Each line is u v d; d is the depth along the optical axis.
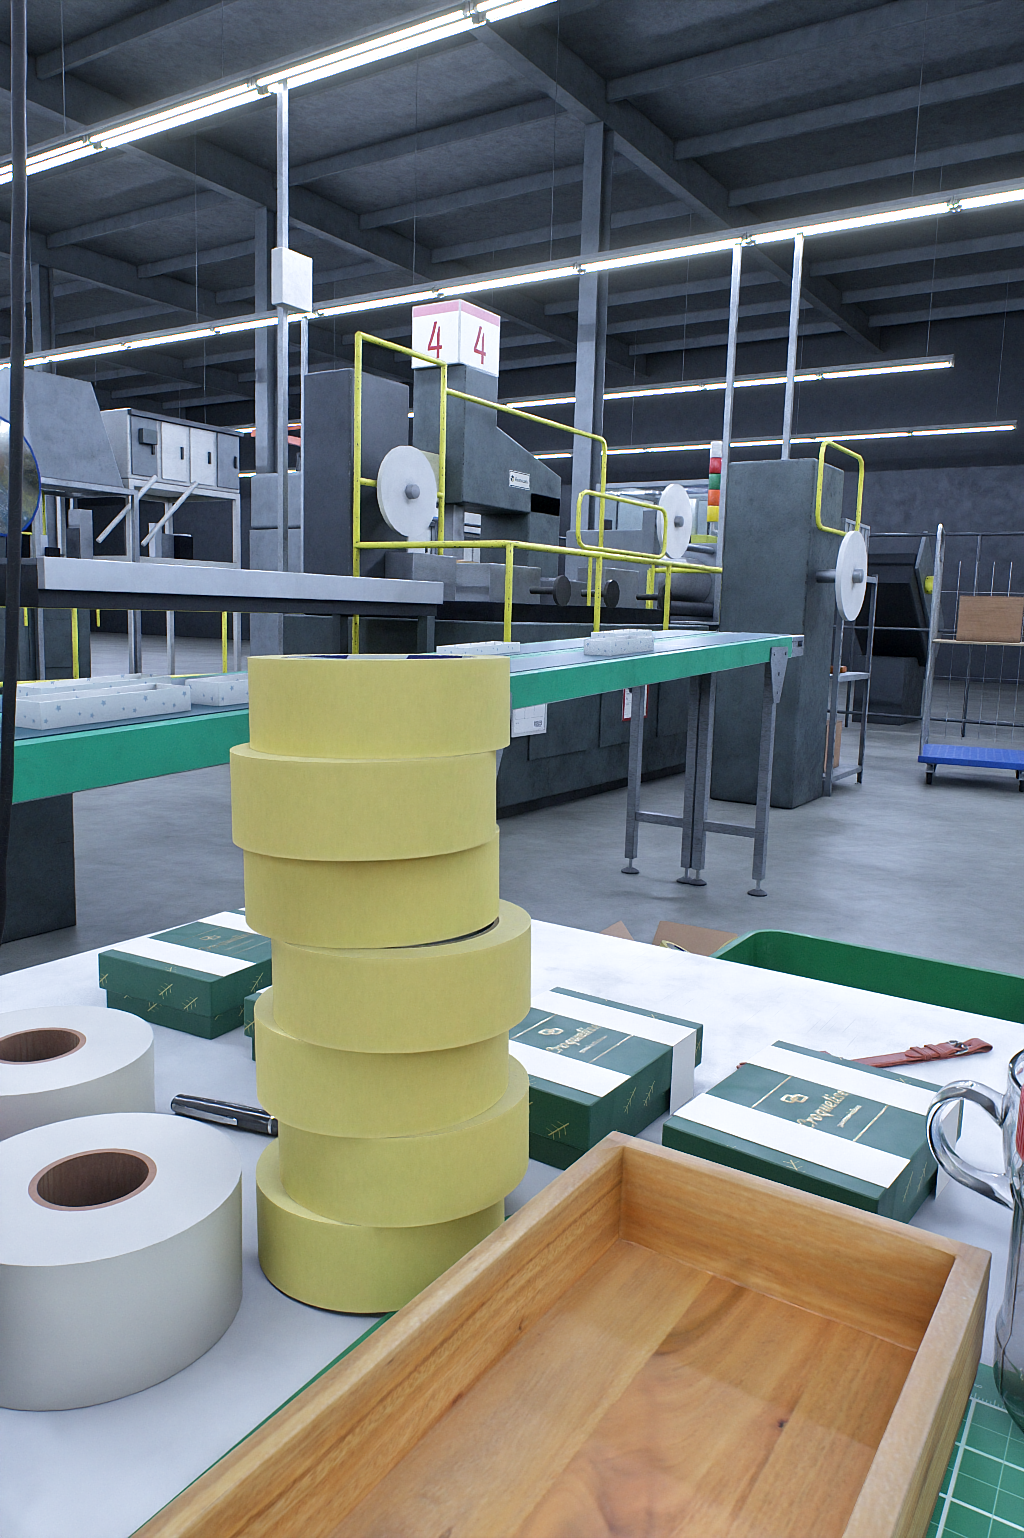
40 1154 0.426
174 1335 0.380
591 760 6.067
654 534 7.649
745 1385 0.367
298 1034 0.408
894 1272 0.388
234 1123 0.559
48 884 3.380
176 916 3.617
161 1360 0.377
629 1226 0.447
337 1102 0.404
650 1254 0.440
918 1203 0.503
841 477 6.134
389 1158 0.406
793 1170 0.460
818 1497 0.321
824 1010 0.760
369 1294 0.414
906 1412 0.300
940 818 5.882
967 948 3.529
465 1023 0.401
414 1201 0.409
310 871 0.401
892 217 7.839
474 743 0.409
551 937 0.911
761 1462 0.333
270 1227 0.431
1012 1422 0.368
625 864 4.570
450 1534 0.304
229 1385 0.378
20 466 1.087
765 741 4.042
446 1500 0.315
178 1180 0.410
